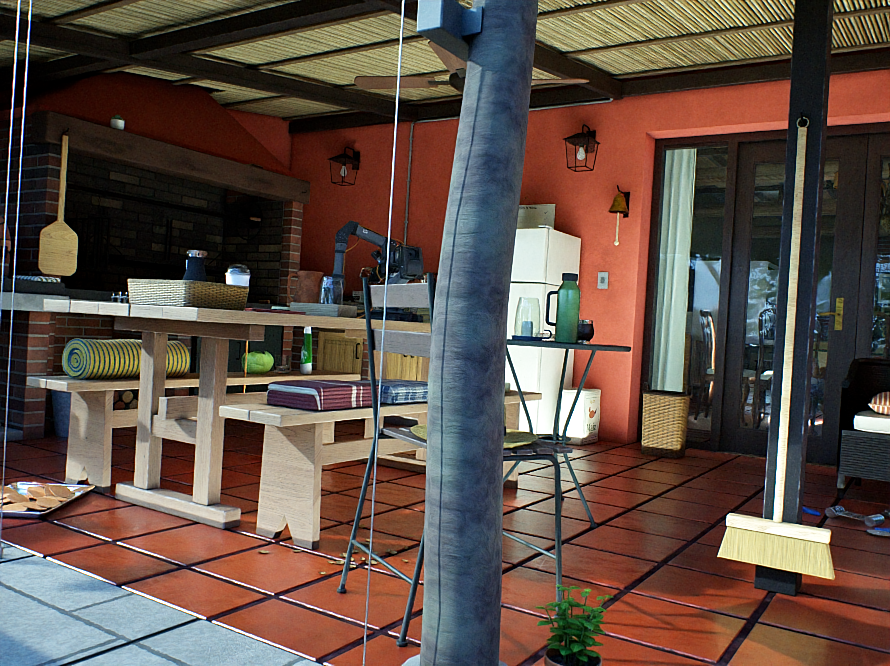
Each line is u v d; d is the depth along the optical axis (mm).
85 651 1663
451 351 1484
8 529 2516
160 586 2088
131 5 3652
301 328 6286
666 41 4402
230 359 5641
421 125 6473
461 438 1475
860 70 4688
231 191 6460
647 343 5611
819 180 2327
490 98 1480
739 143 5345
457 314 1481
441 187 6350
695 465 4699
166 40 4003
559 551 2018
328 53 4625
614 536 2910
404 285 1948
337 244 3903
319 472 2531
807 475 4568
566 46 4603
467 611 1483
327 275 6984
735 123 5115
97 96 4866
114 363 3142
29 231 4500
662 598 2246
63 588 2025
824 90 2324
